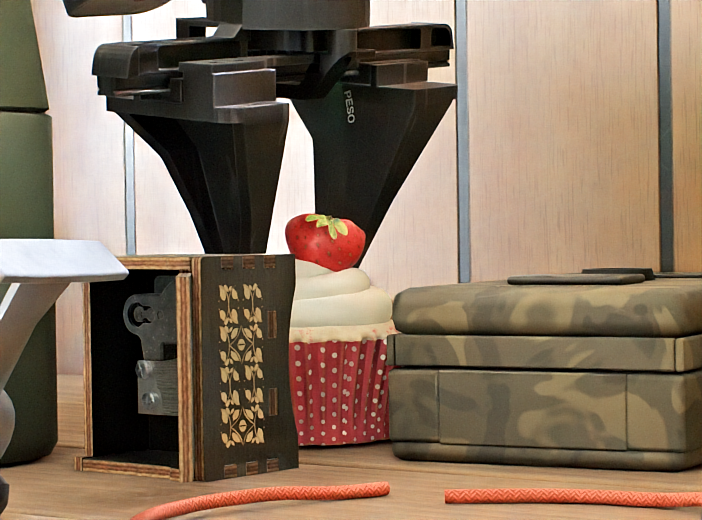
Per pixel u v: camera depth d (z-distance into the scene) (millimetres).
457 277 951
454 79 949
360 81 746
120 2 770
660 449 628
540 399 645
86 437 664
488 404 654
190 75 669
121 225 1071
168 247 1052
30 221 677
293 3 692
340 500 581
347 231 723
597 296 637
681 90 882
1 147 667
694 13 878
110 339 668
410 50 766
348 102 751
